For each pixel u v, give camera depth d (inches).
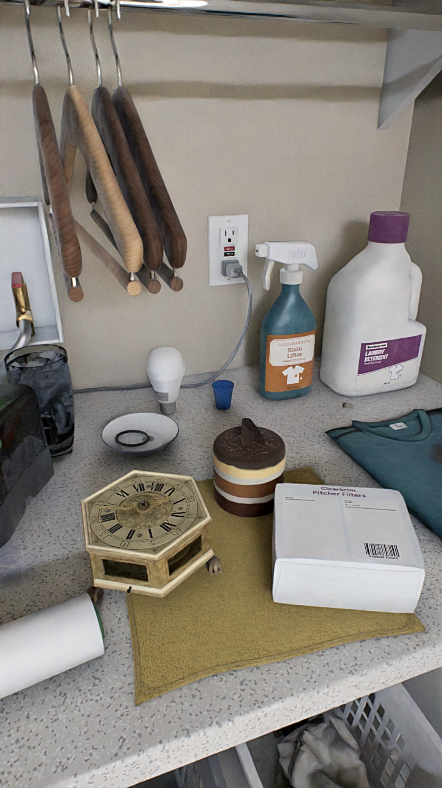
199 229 33.55
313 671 17.04
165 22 28.06
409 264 31.78
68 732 15.36
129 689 16.53
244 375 37.57
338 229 36.91
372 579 18.25
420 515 22.83
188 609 19.17
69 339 33.77
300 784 41.02
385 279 31.38
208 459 28.03
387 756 43.56
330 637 18.04
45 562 21.42
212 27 28.91
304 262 30.80
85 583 20.42
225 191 33.06
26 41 26.40
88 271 32.33
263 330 32.20
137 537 18.82
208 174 32.25
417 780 40.25
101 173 15.99
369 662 17.31
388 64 32.58
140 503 20.12
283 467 23.53
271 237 35.46
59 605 17.10
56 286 32.07
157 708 15.98
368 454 27.20
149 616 18.89
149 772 15.25
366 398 34.24
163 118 30.05
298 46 30.83
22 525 23.44
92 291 32.94
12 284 27.27
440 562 21.27
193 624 18.58
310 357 33.39
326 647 17.73
